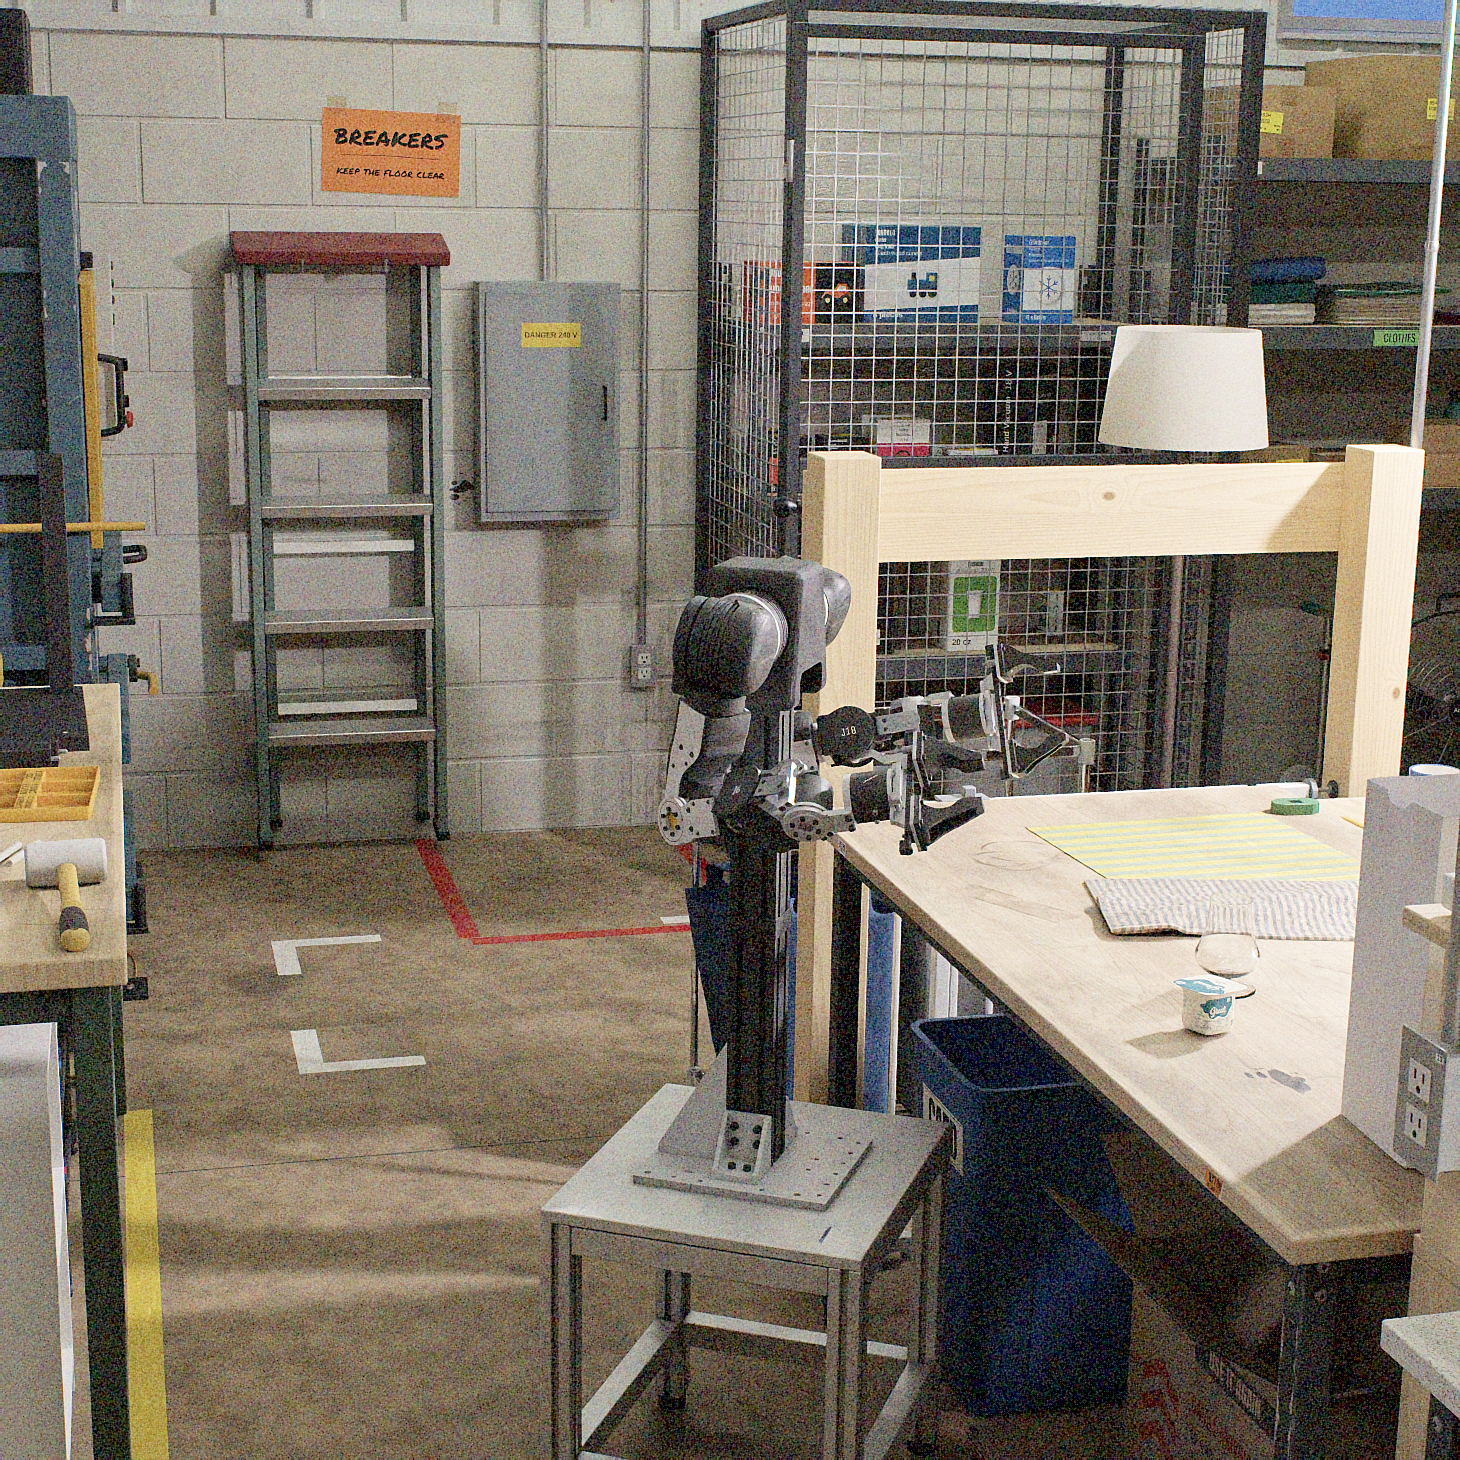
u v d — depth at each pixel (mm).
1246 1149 2244
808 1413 3342
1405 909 2057
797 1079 3739
